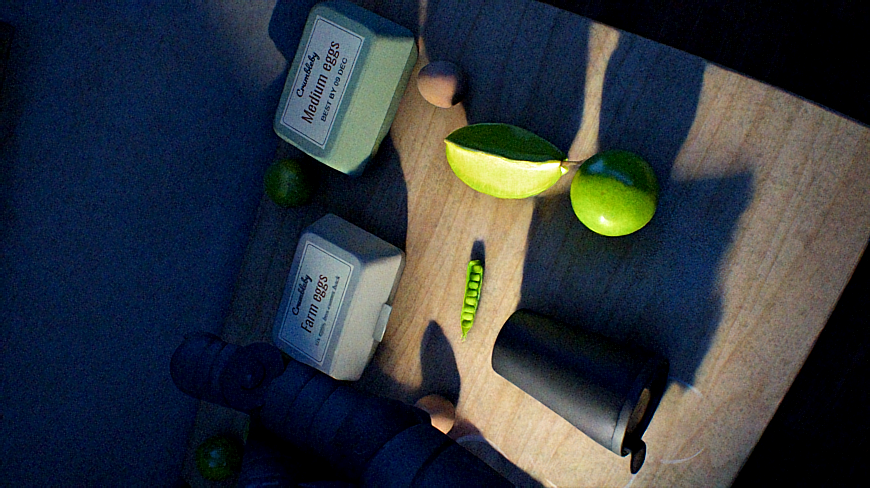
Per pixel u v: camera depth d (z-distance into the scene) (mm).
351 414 141
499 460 646
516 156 554
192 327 806
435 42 643
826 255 493
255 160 764
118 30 550
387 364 702
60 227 591
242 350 158
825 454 1202
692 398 551
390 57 607
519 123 607
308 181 700
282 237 761
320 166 725
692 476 556
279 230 762
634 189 501
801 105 493
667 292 554
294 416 146
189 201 709
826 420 1198
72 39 518
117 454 793
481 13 617
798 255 503
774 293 514
